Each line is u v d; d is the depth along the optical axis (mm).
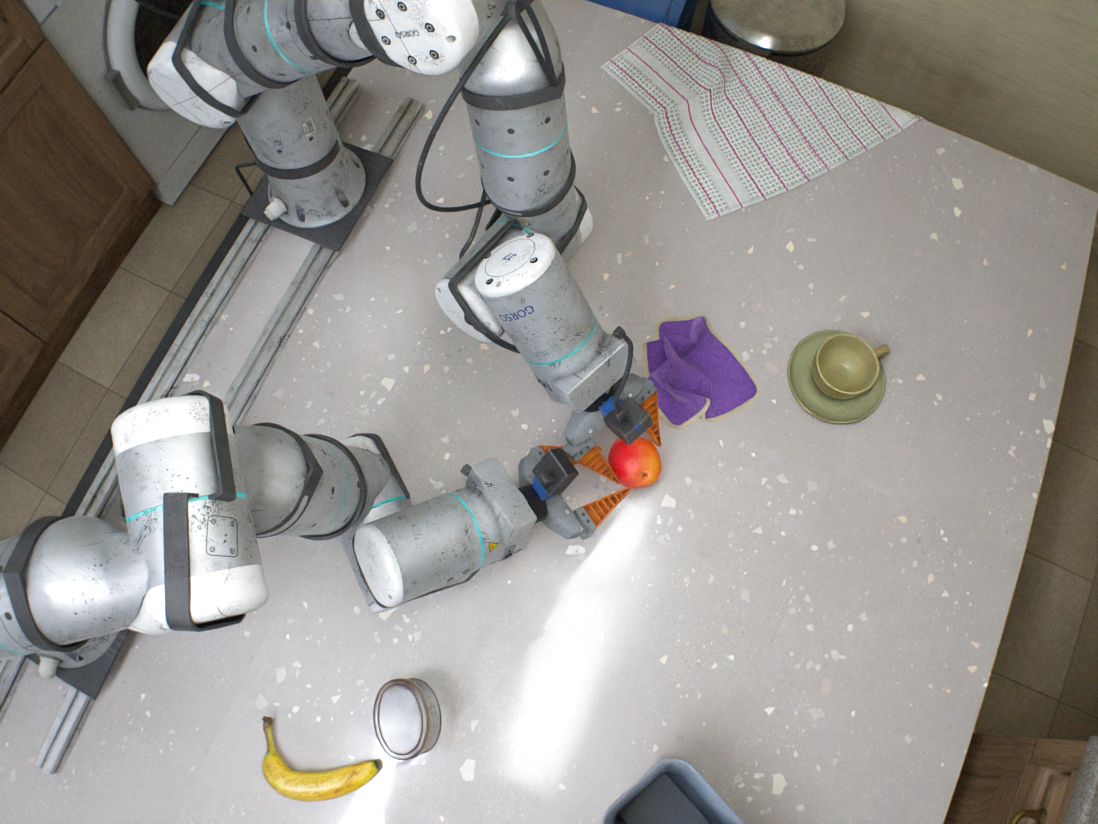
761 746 1066
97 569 628
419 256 1300
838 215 1315
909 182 1334
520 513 954
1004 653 1815
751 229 1308
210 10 888
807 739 1068
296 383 1237
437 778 1060
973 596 1122
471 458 1196
